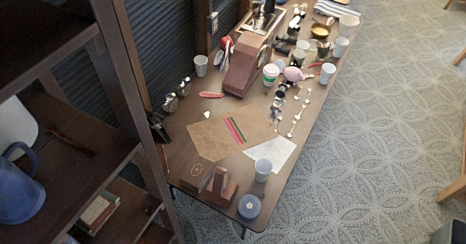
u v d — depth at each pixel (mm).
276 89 1716
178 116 1572
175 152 1439
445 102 2714
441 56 3105
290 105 1647
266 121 1570
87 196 661
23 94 831
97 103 1309
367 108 2635
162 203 1075
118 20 1087
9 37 441
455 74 2946
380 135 2463
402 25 3412
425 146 2413
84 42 466
